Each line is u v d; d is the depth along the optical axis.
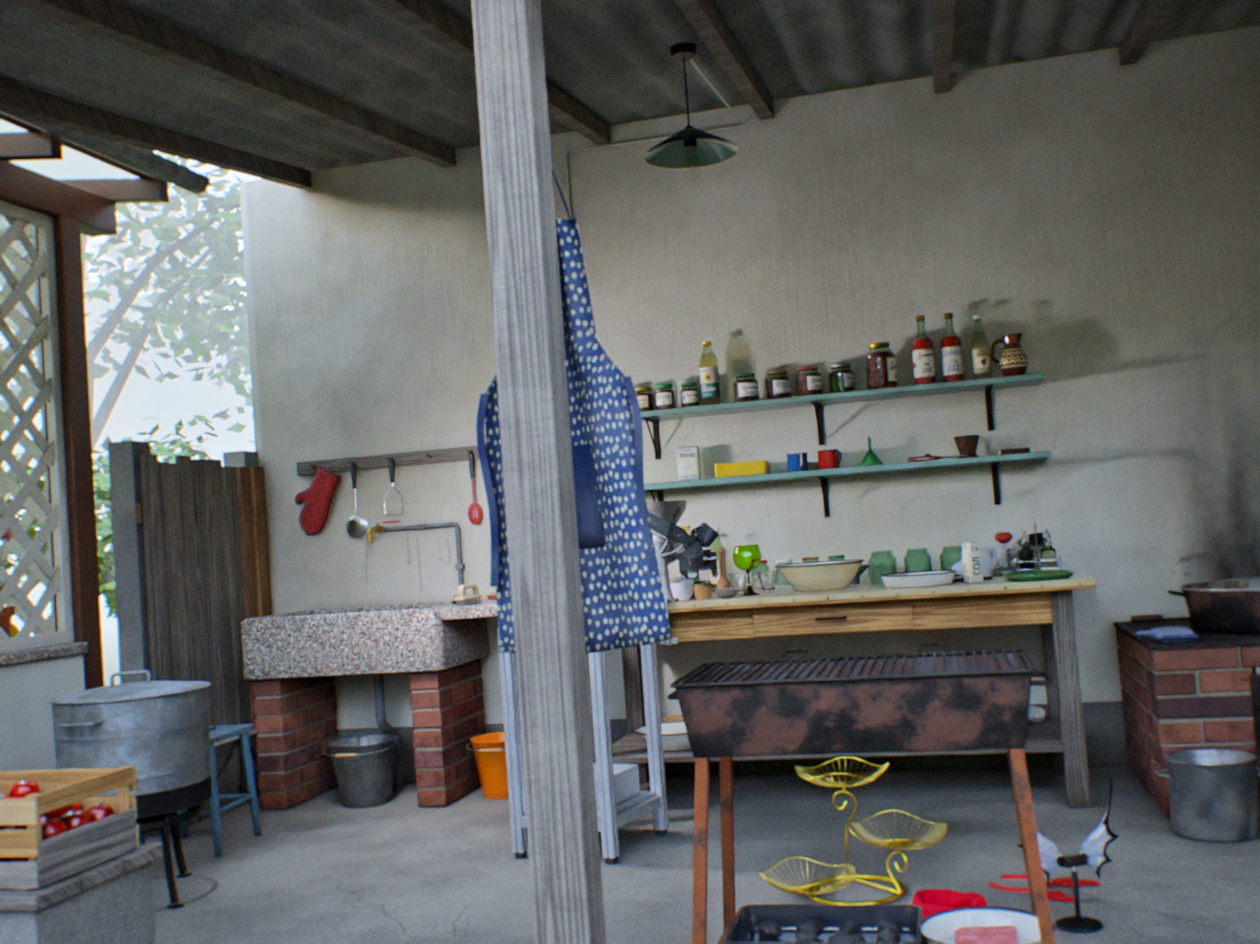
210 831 4.896
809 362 5.244
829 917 2.454
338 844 4.517
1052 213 5.025
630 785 4.231
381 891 3.845
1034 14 4.486
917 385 4.905
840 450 5.203
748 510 5.289
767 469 5.128
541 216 2.191
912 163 5.165
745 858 3.924
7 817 2.568
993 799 4.483
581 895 2.129
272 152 5.382
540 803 2.151
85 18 3.173
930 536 5.104
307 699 5.444
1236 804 3.714
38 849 2.553
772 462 5.270
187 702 3.930
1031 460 4.989
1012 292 5.054
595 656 3.999
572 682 2.147
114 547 4.951
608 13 3.891
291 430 5.819
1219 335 4.862
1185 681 4.024
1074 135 5.013
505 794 5.108
